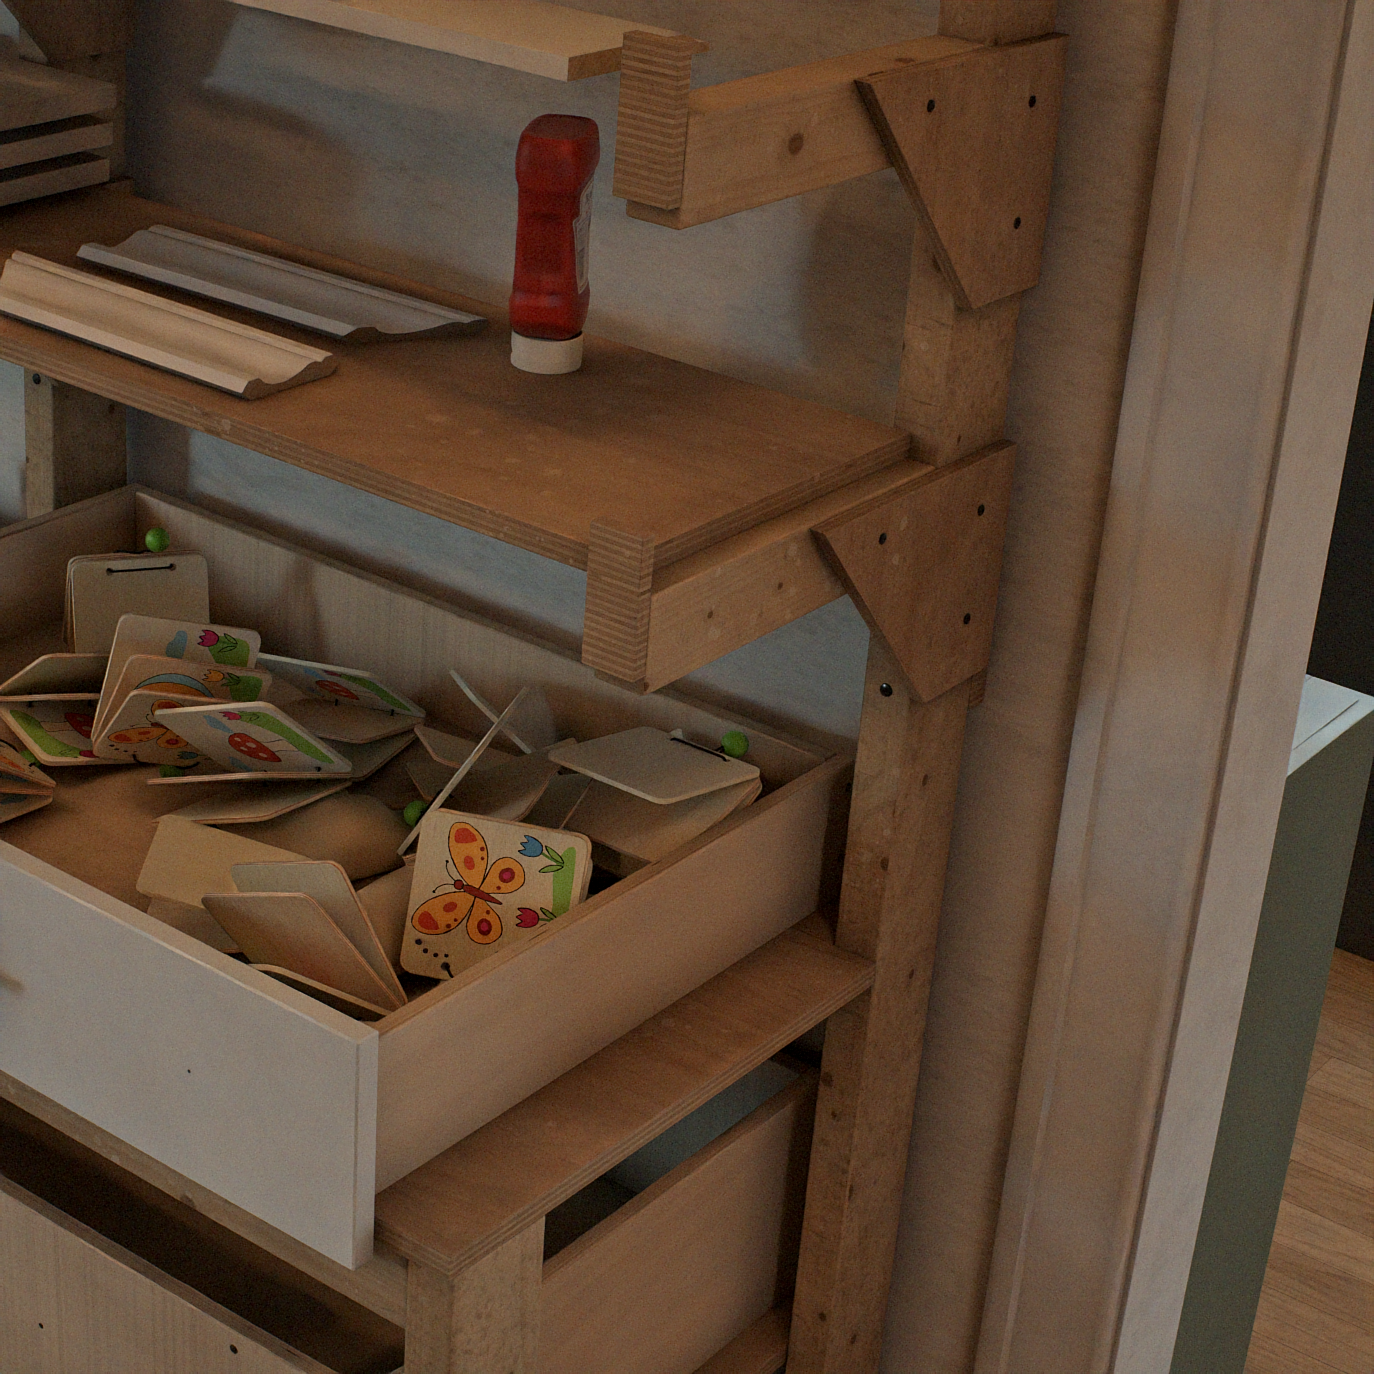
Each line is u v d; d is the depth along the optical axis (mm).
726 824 1895
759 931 1962
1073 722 1934
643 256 2034
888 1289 2172
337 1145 1608
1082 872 1945
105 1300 1871
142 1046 1694
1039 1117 2034
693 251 2006
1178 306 1767
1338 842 2413
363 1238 1635
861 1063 2003
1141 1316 2103
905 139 1618
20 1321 1946
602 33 1561
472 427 1751
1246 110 1699
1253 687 1865
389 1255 1663
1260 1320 2969
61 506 2368
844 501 1732
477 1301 1658
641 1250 1968
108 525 2350
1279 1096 2509
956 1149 2119
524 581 2206
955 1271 2159
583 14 1605
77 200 2156
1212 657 1839
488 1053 1719
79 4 2187
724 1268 2090
